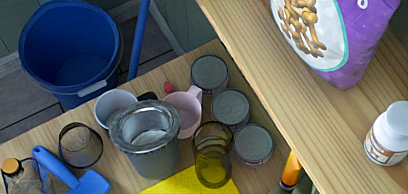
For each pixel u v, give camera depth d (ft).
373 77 2.548
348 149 2.427
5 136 6.771
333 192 2.360
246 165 4.351
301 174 4.334
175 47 6.958
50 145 4.443
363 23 2.063
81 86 6.143
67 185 4.325
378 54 2.589
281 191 4.160
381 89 2.526
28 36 6.340
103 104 4.337
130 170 4.362
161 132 4.218
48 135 4.473
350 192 2.360
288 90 2.530
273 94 2.524
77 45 6.996
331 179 2.381
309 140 2.444
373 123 2.336
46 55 6.761
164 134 3.909
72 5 6.424
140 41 5.058
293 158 3.819
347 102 2.506
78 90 6.224
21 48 6.228
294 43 2.433
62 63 7.091
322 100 2.510
